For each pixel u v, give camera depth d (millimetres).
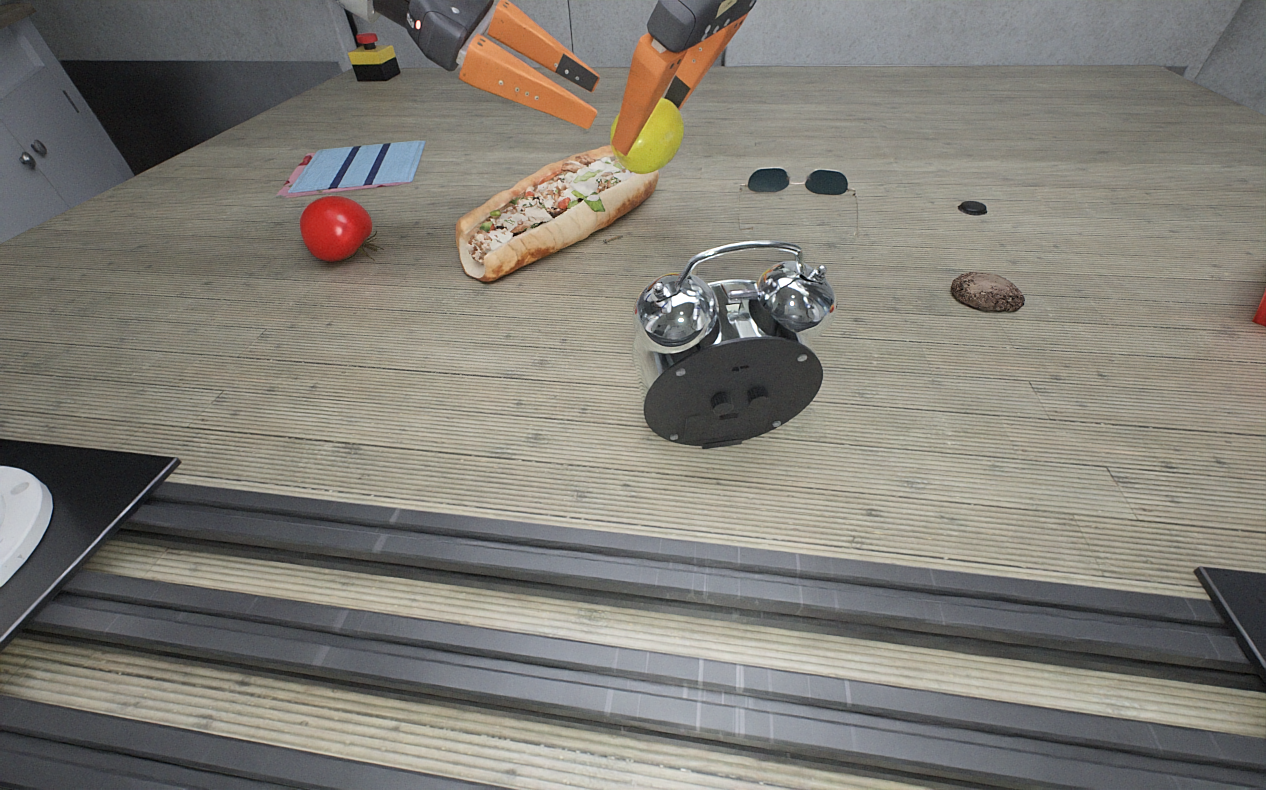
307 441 400
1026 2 1099
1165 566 305
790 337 300
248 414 423
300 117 984
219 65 1508
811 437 384
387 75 1147
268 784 225
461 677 248
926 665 272
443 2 421
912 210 630
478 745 254
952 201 643
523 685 244
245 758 228
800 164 741
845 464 366
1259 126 779
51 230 678
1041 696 260
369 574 320
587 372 444
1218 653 243
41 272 600
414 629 265
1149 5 1067
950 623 258
